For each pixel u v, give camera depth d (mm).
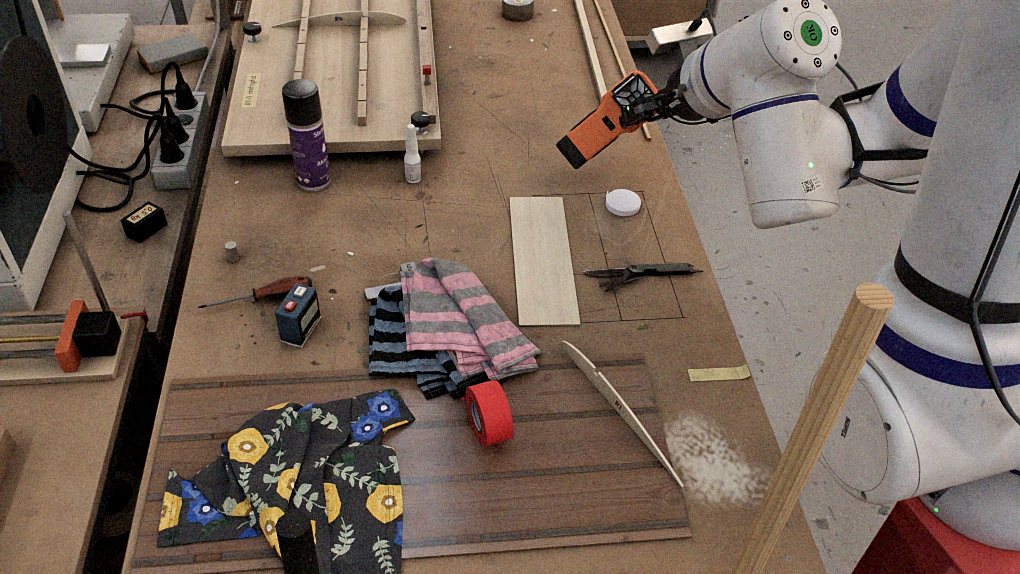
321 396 1054
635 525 946
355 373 1080
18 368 1111
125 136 1580
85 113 1539
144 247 1379
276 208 1298
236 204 1302
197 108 1579
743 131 1033
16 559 944
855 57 3304
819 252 2529
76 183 1437
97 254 1364
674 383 1089
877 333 537
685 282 1216
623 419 1044
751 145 1025
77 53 1644
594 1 1769
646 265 1221
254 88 1441
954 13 887
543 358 1111
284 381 1068
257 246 1239
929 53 923
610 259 1244
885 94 1003
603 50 1645
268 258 1223
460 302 1091
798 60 966
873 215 2654
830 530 1900
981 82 659
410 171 1331
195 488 956
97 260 1355
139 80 1709
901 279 789
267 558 906
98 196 1462
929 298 761
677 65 1186
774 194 1011
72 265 1346
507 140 1436
